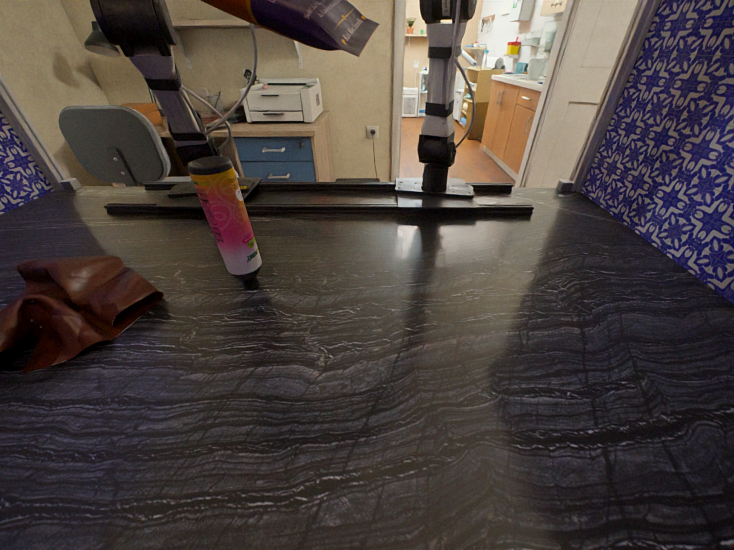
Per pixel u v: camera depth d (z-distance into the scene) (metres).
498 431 0.312
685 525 0.249
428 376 0.365
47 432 0.308
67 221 0.687
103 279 0.477
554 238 0.632
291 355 0.389
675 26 0.563
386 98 1.898
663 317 0.446
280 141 1.504
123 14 0.424
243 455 0.292
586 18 1.626
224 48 1.725
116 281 0.439
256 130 1.466
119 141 1.190
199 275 0.525
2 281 0.509
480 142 4.229
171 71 0.508
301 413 0.327
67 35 1.621
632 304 0.469
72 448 0.296
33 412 0.325
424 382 0.358
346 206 0.711
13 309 0.361
